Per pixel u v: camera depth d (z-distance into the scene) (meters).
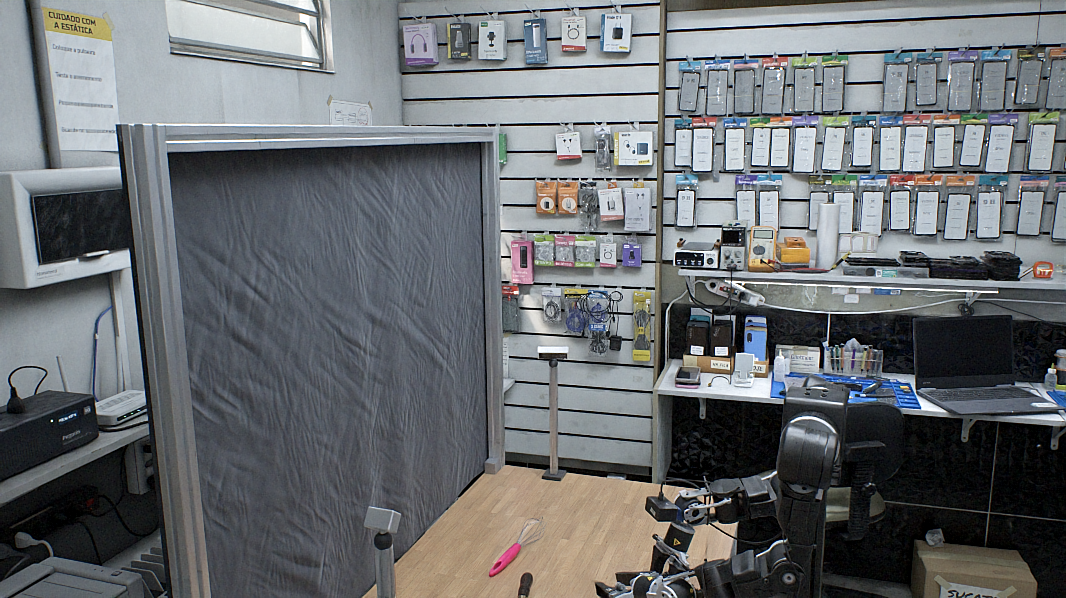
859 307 3.046
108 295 1.928
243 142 1.320
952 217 2.870
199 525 1.270
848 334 3.069
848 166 2.946
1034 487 2.982
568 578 1.909
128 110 1.960
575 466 3.503
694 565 1.959
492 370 2.485
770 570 1.527
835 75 2.877
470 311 2.374
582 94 3.131
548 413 3.410
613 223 3.175
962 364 2.808
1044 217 2.796
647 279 3.178
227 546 1.413
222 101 2.282
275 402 1.516
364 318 1.802
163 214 1.172
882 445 2.555
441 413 2.203
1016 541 3.036
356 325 1.763
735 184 3.063
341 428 1.737
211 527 1.369
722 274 2.813
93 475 1.910
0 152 1.646
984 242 2.865
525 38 3.098
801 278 2.739
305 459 1.608
